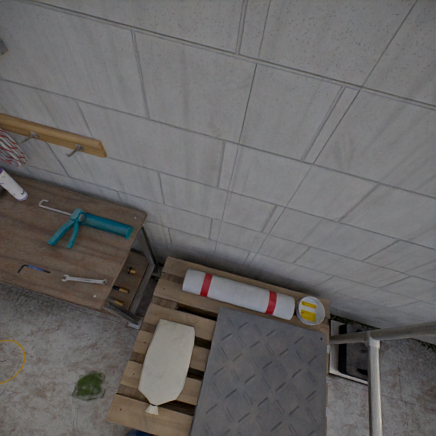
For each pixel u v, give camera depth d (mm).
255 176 787
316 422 1134
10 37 596
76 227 1049
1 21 568
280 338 1289
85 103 713
